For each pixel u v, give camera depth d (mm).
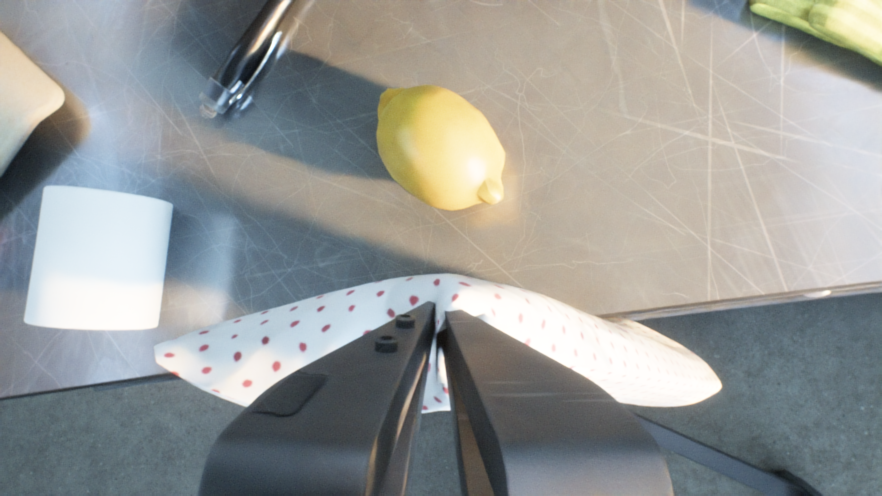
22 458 1518
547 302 174
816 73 251
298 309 168
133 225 278
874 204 242
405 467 109
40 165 342
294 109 308
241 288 305
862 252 241
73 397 1502
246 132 313
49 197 273
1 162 328
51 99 330
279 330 163
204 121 320
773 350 1142
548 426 76
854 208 243
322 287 295
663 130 263
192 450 1412
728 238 253
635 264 261
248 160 311
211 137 318
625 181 265
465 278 149
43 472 1500
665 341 345
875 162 243
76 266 267
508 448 71
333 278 294
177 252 316
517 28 284
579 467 69
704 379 305
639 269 260
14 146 327
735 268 251
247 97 315
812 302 1135
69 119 340
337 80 304
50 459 1499
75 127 339
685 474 1157
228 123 316
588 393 86
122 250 275
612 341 207
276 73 312
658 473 69
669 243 258
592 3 276
